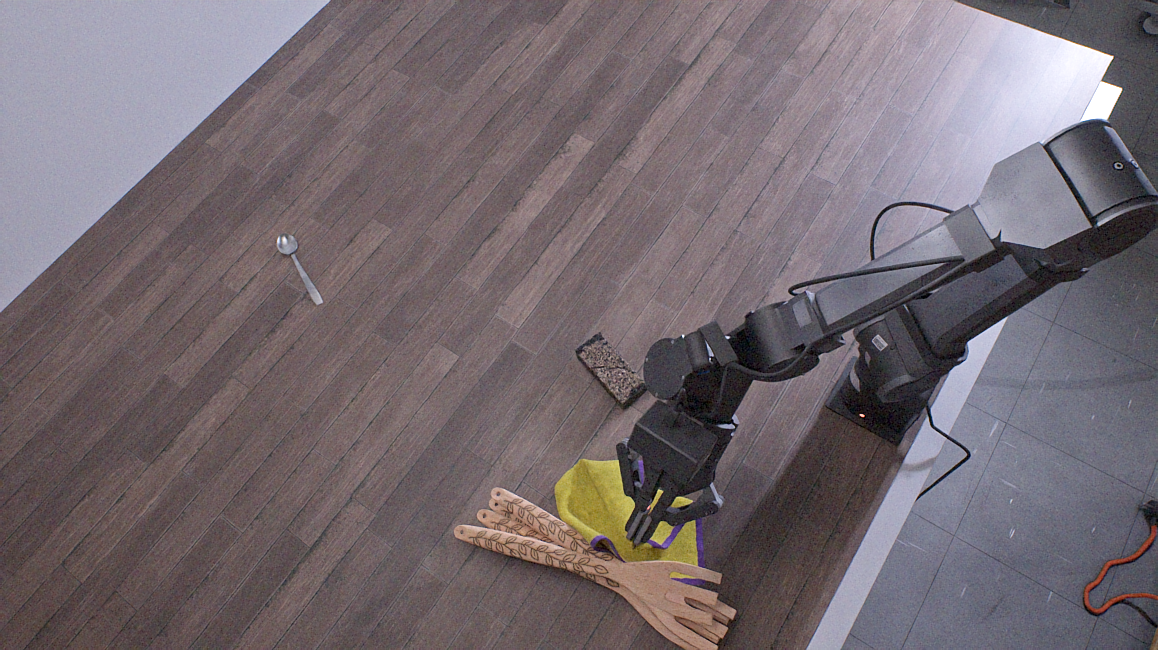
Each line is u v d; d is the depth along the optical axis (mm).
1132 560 1594
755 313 703
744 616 832
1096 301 1854
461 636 849
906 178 1060
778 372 651
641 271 1033
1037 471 1691
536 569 873
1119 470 1676
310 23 1304
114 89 1082
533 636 842
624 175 1105
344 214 1119
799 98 1138
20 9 936
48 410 1020
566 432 942
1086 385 1765
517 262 1056
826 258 1016
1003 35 1156
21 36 951
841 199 1054
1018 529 1641
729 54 1189
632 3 1256
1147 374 1764
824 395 933
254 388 1007
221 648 866
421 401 978
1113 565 1593
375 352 1015
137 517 943
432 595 871
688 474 674
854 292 651
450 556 888
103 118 1088
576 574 867
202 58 1173
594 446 931
